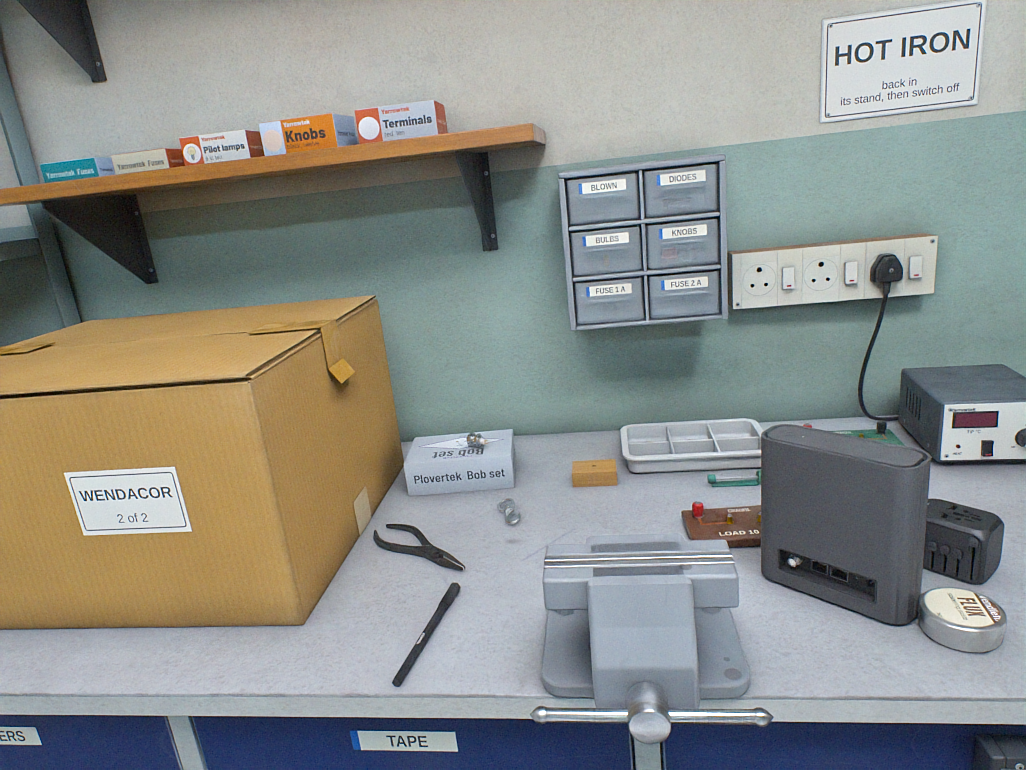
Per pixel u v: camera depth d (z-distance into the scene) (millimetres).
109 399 659
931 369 977
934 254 965
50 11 989
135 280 1177
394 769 653
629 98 993
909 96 944
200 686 640
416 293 1121
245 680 641
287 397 709
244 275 1149
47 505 707
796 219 1013
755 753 595
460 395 1164
